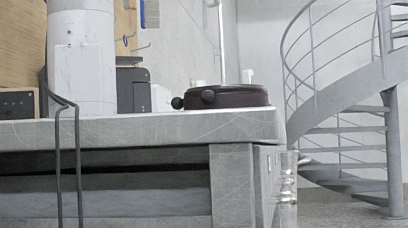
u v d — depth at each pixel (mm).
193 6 4488
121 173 833
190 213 816
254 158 782
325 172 7204
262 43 8400
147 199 826
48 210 846
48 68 783
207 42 5191
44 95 937
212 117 713
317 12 8308
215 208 733
